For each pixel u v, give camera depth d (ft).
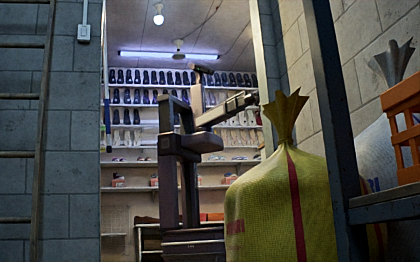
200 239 8.933
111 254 14.604
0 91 6.471
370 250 2.307
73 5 7.195
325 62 2.218
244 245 2.526
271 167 2.581
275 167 2.537
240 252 2.564
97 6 7.296
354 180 2.056
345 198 2.016
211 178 16.271
